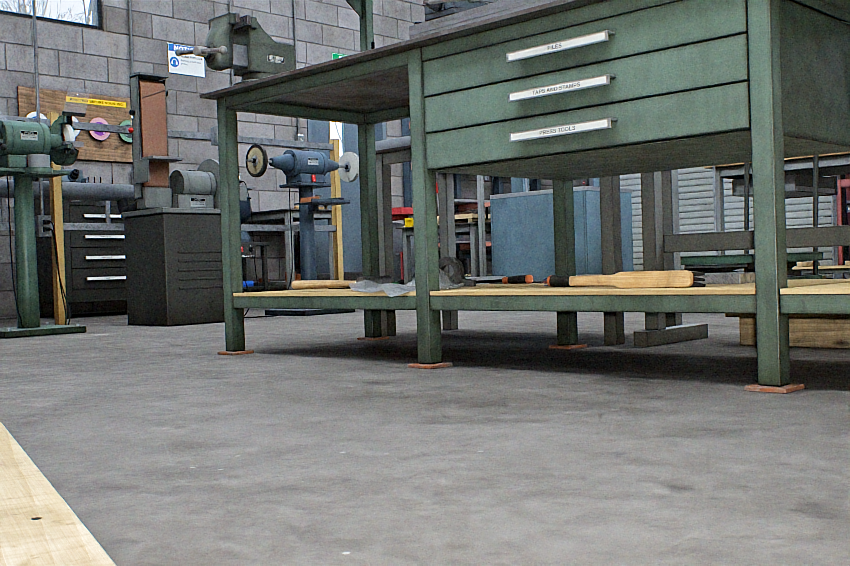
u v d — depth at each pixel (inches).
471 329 168.06
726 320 169.54
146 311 216.18
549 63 94.18
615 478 49.66
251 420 73.13
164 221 210.08
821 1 86.53
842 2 89.77
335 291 121.54
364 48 151.15
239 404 82.23
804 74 87.82
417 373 101.58
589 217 276.95
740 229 415.01
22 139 193.75
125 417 76.85
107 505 47.45
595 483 48.70
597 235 279.68
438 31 103.12
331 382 96.04
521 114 96.77
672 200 137.79
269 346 144.88
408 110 143.82
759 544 37.51
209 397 87.54
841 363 97.89
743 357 106.80
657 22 85.88
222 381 100.12
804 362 99.89
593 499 45.44
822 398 74.70
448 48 103.28
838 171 254.27
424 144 106.26
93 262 272.67
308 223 247.72
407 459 56.35
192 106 328.49
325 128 378.08
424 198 106.25
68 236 267.40
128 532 42.32
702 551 36.85
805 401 73.47
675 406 73.12
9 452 35.44
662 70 85.70
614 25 88.96
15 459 34.02
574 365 104.32
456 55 102.52
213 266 218.70
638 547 37.64
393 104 143.03
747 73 80.31
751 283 96.32
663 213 138.69
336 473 53.13
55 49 294.75
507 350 125.04
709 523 40.69
